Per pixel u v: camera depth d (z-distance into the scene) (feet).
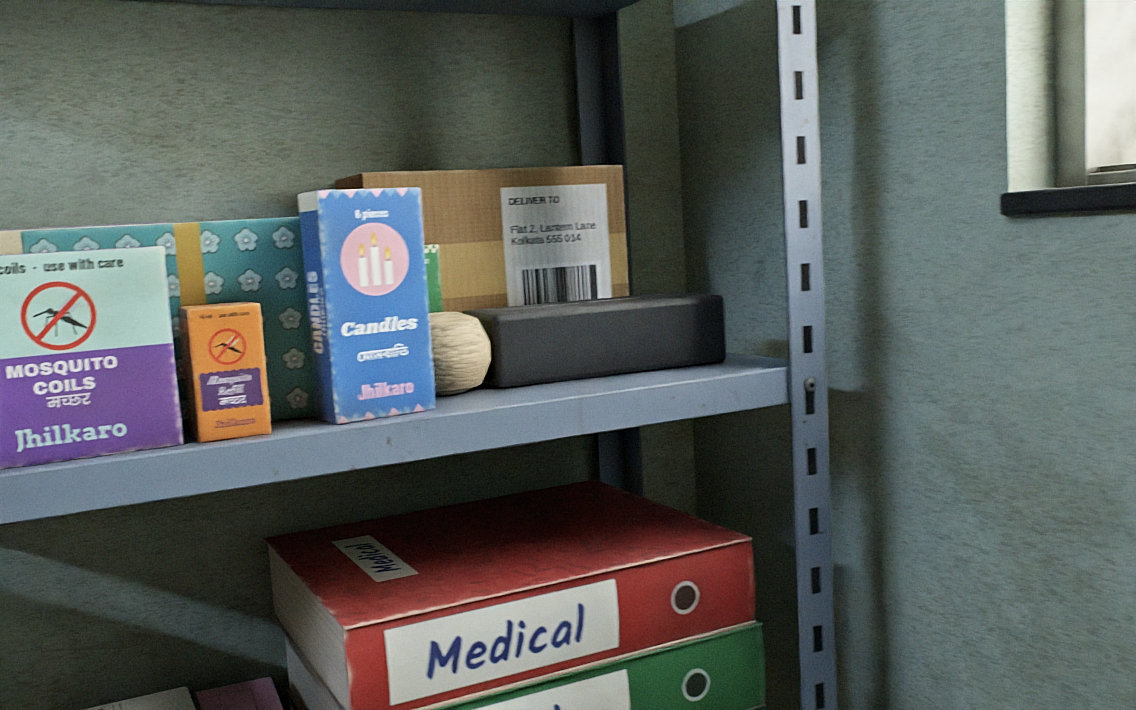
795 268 2.776
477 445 2.429
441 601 2.566
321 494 3.449
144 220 3.152
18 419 2.054
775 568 3.689
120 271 2.116
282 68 3.296
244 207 3.276
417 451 2.367
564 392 2.601
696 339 2.929
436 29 3.504
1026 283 2.640
